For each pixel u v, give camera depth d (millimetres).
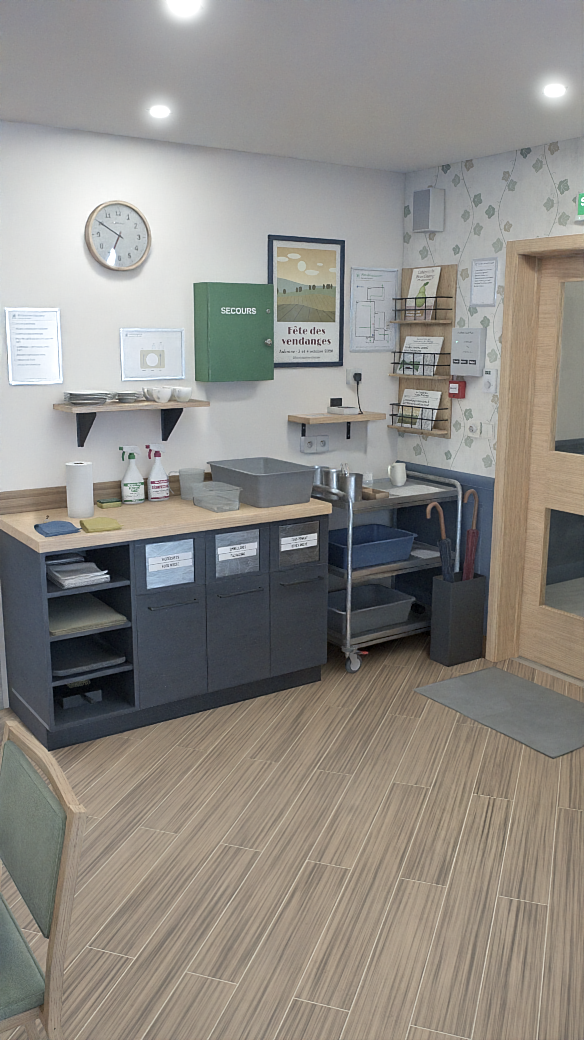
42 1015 1684
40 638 3540
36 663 3625
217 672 3981
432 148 4143
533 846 2979
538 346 4386
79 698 3780
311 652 4267
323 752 3645
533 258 4287
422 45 2644
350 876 2812
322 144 4071
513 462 4458
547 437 4405
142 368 4135
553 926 2573
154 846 2971
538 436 4451
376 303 4835
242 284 4189
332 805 3236
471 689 4283
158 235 4070
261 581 4029
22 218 3717
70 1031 2175
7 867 1868
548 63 2809
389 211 4782
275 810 3200
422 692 4238
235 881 2783
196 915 2619
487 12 2363
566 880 2792
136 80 3031
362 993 2309
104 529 3557
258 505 4036
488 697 4190
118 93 3199
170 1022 2207
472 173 4399
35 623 3572
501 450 4436
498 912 2637
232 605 3963
